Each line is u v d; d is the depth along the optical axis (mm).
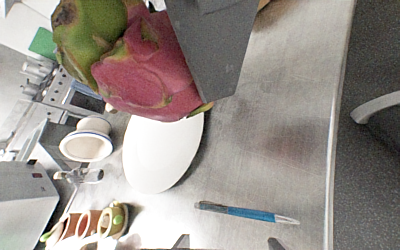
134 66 65
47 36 2542
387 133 668
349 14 215
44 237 402
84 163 1616
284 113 220
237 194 224
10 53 2342
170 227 276
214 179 253
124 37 66
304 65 225
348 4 219
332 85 198
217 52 65
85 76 64
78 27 51
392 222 719
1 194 539
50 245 404
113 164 466
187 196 274
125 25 71
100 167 510
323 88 202
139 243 308
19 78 2397
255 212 196
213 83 79
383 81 859
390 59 875
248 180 221
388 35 913
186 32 55
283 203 190
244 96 267
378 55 905
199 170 276
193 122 307
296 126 206
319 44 222
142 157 381
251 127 242
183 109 96
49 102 2115
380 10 972
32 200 538
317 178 179
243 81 278
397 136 646
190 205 265
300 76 223
